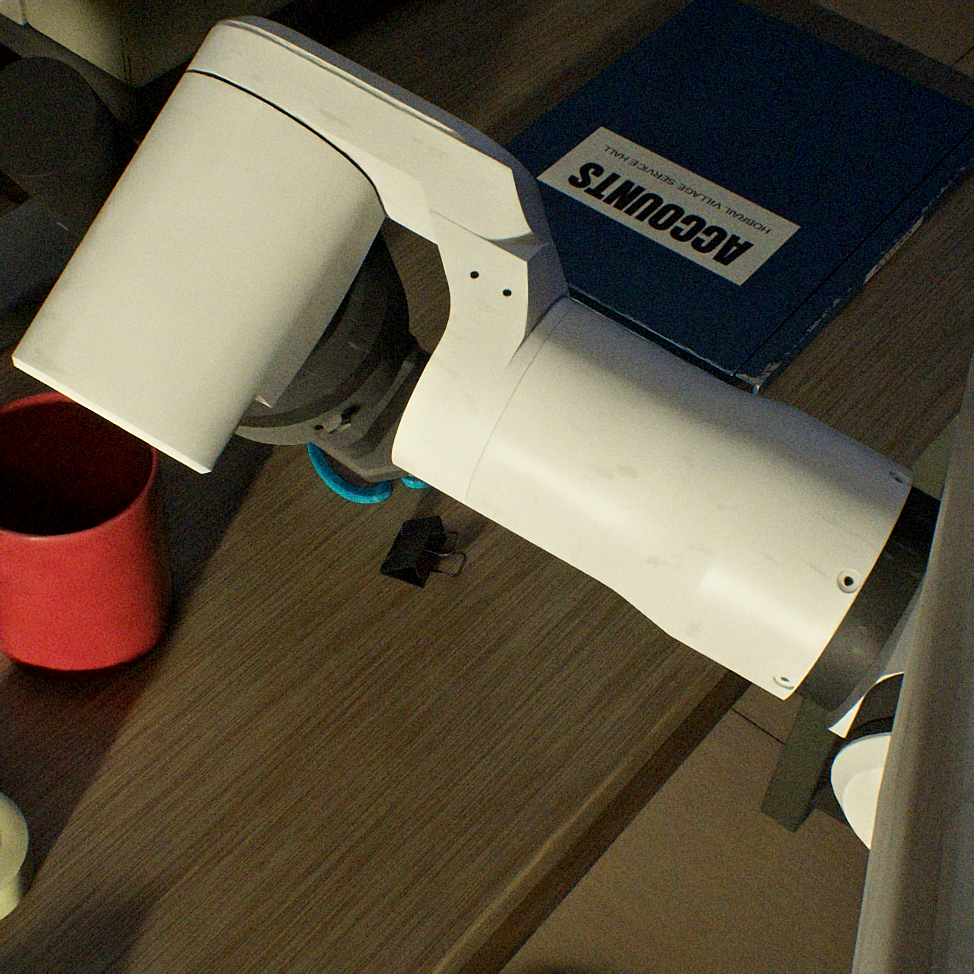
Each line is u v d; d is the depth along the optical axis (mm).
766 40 1055
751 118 998
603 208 931
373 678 721
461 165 446
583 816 691
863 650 425
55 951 628
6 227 853
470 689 721
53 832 661
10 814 643
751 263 909
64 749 687
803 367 871
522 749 703
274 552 763
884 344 888
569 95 1016
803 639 426
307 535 771
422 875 660
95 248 458
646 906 1495
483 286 441
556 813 684
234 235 451
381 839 670
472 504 460
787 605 424
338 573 758
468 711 714
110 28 888
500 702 718
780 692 445
